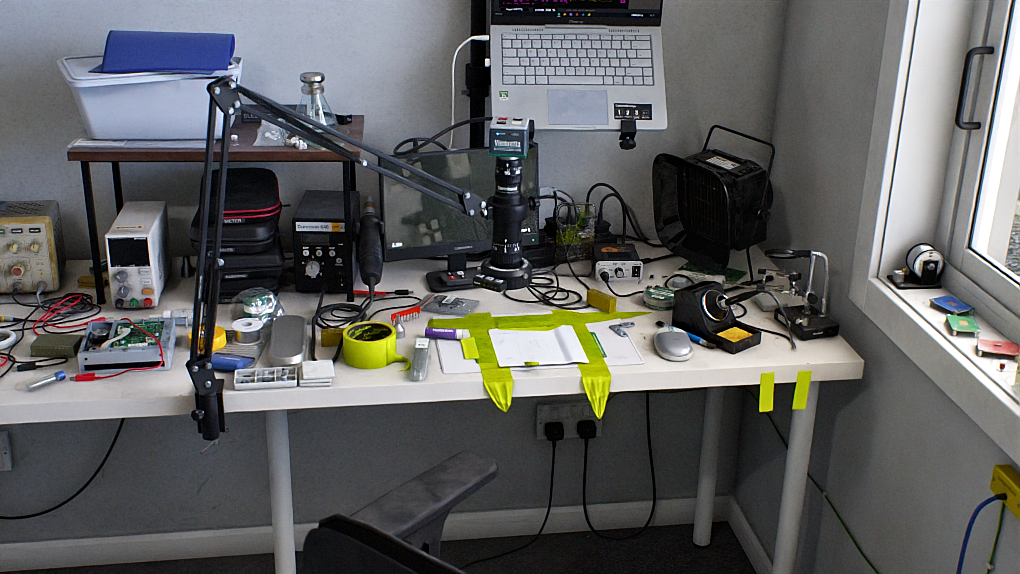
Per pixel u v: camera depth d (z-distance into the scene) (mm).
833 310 2292
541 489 2826
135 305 2176
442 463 1886
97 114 2123
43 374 1964
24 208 2256
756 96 2529
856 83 2155
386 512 1759
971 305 1972
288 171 2441
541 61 2259
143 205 2288
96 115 2124
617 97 2244
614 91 2248
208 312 1841
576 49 2272
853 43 2161
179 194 2426
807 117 2379
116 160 2112
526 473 2803
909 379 2001
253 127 2264
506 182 2045
